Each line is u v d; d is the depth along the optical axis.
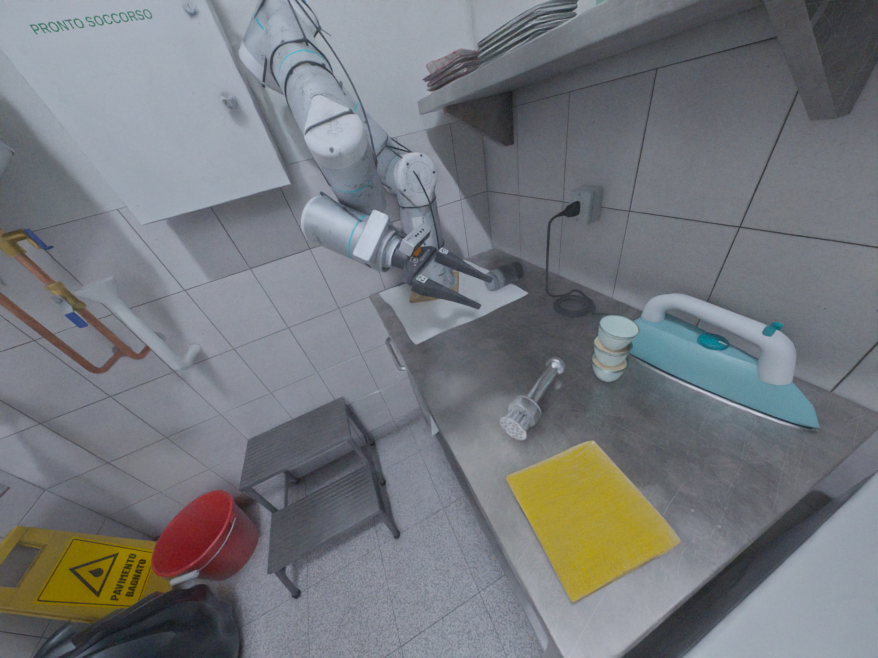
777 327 0.398
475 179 1.075
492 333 0.748
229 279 0.905
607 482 0.404
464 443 0.508
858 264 0.377
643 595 0.313
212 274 0.879
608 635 0.295
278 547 1.012
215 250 0.853
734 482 0.378
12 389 0.814
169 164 0.620
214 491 1.200
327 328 1.124
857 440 0.386
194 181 0.650
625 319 0.505
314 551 1.168
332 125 0.436
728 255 0.503
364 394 1.367
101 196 0.703
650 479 0.402
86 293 0.653
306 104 0.463
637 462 0.424
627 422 0.477
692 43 0.438
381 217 0.510
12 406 0.833
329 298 1.068
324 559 1.137
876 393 0.406
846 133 0.347
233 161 0.661
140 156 0.597
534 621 0.749
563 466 0.434
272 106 0.751
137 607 0.815
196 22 0.542
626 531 0.356
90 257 0.749
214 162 0.648
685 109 0.478
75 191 0.682
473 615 0.919
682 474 0.399
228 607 1.011
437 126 0.937
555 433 0.488
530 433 0.497
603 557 0.341
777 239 0.439
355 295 1.104
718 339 0.477
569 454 0.446
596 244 0.749
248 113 0.632
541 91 0.717
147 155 0.600
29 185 0.648
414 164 0.732
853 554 0.310
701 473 0.395
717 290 0.539
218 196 0.680
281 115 0.767
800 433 0.408
